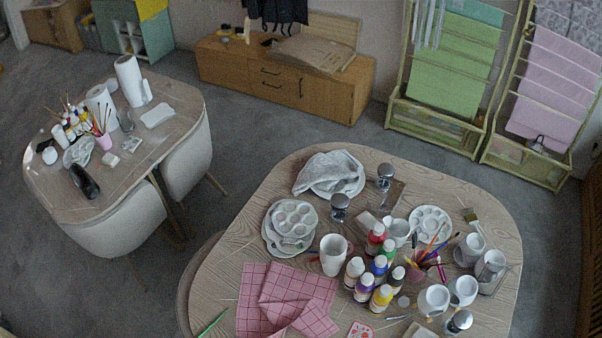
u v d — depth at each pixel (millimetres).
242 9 2892
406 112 2539
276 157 2443
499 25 1802
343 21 2513
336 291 1008
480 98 2225
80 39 3976
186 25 3368
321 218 1199
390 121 2627
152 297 1690
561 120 1930
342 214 1195
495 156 2357
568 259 1741
